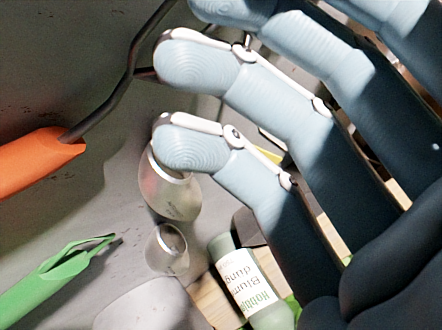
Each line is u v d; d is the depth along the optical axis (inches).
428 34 2.90
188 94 9.29
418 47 2.94
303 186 16.89
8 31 5.11
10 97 5.82
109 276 13.49
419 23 2.97
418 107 3.17
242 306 16.83
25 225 8.42
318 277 2.82
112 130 7.86
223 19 2.66
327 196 3.13
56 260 9.42
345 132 3.59
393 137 3.04
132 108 7.92
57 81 6.02
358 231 2.91
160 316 15.70
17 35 5.19
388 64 3.59
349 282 2.32
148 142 9.30
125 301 15.74
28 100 6.00
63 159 6.40
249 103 3.18
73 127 6.43
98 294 14.16
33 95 5.98
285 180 3.43
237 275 17.47
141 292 16.17
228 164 2.96
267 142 14.66
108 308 15.63
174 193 9.07
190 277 21.12
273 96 3.27
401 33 3.06
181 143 2.36
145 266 15.15
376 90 3.24
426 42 2.89
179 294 17.50
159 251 12.05
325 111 3.63
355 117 3.34
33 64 5.59
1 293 10.16
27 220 8.32
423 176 2.84
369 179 3.20
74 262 10.13
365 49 3.55
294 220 3.13
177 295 17.28
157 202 9.01
